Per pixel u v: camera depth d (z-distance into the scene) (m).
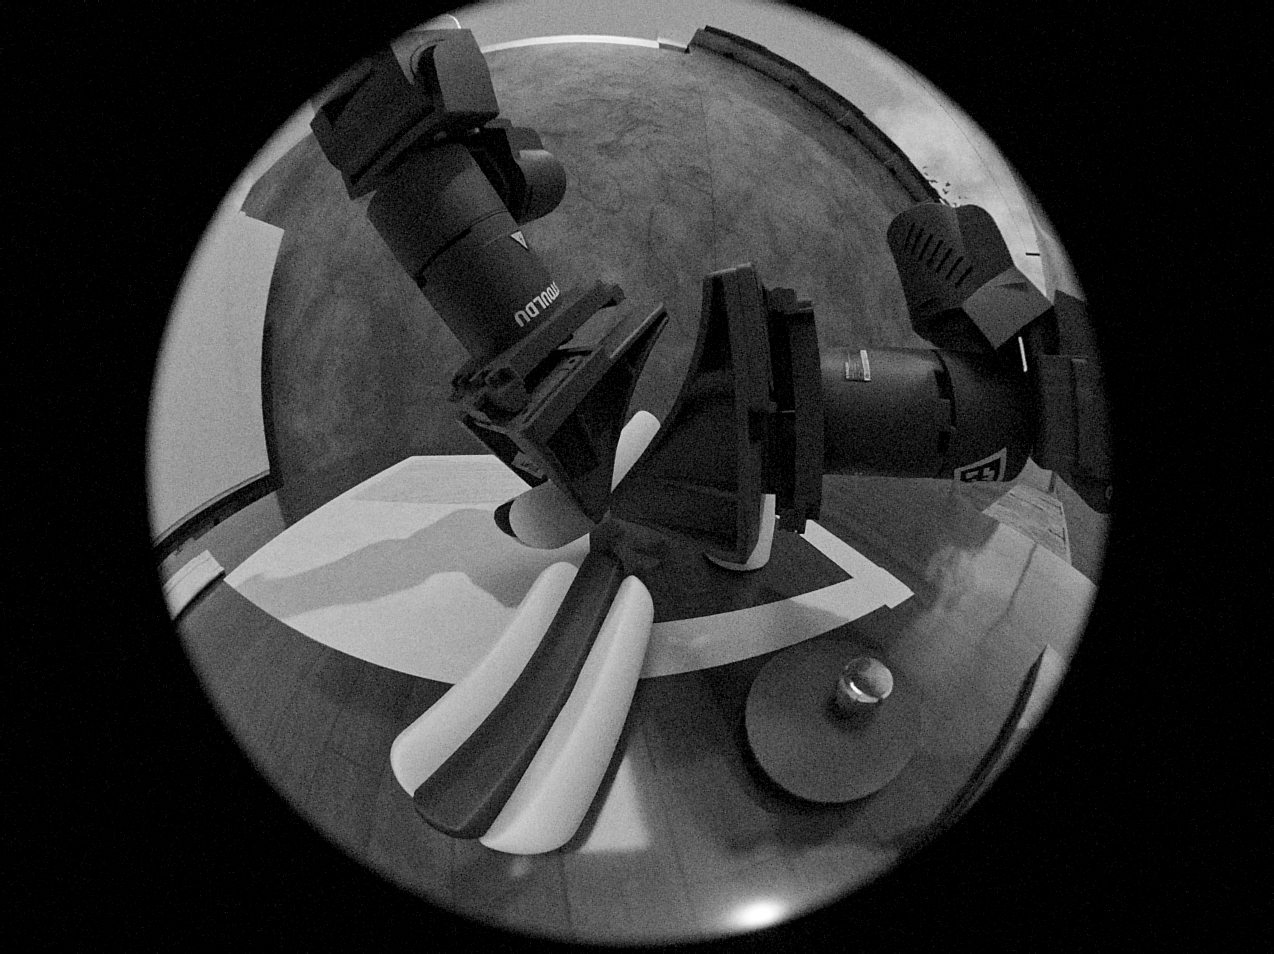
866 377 0.082
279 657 0.057
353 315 0.583
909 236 0.061
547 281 0.120
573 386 0.110
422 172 0.057
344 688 0.070
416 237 0.075
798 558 0.224
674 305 0.764
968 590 0.124
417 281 0.101
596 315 0.740
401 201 0.061
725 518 0.114
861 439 0.087
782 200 0.698
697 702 0.107
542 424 0.103
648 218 0.677
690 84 0.477
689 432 0.117
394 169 0.059
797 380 0.090
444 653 0.119
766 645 0.138
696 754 0.080
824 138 0.592
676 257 0.725
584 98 0.477
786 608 0.166
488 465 0.471
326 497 0.281
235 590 0.065
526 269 0.108
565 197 0.620
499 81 0.359
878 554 0.213
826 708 0.077
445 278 0.092
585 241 0.674
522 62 0.318
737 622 0.159
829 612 0.155
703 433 0.114
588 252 0.685
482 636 0.138
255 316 0.315
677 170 0.633
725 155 0.624
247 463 0.391
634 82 0.460
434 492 0.341
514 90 0.403
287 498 0.249
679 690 0.115
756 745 0.070
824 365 0.094
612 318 0.749
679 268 0.735
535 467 0.203
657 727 0.095
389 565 0.182
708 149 0.612
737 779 0.065
